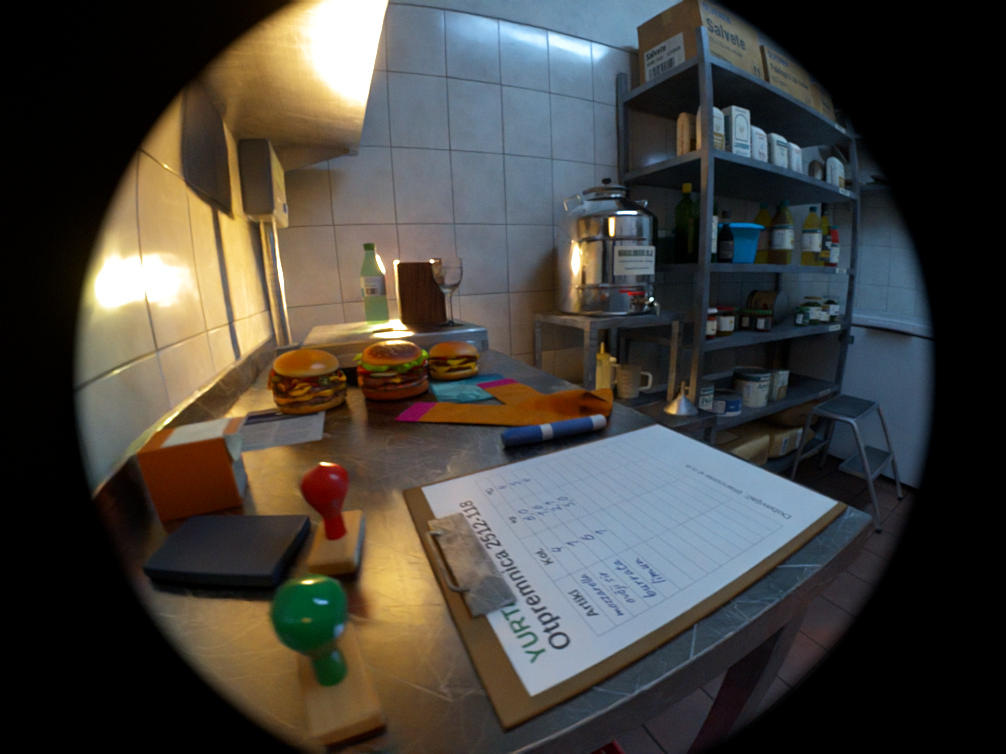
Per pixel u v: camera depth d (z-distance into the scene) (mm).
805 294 2268
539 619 202
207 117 612
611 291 1202
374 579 241
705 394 1413
